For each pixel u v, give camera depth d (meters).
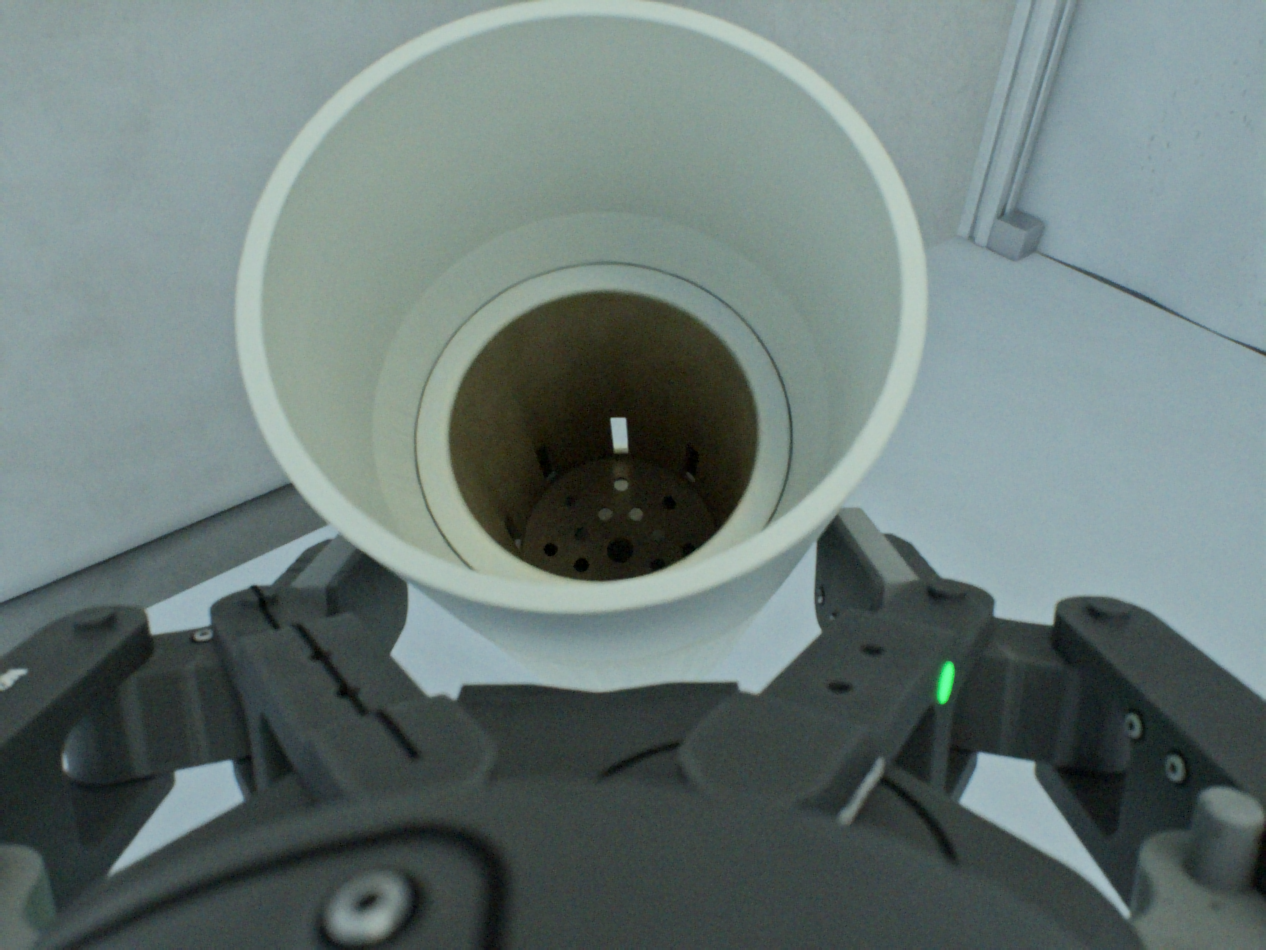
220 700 0.114
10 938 0.072
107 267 1.376
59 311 1.369
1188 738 0.086
